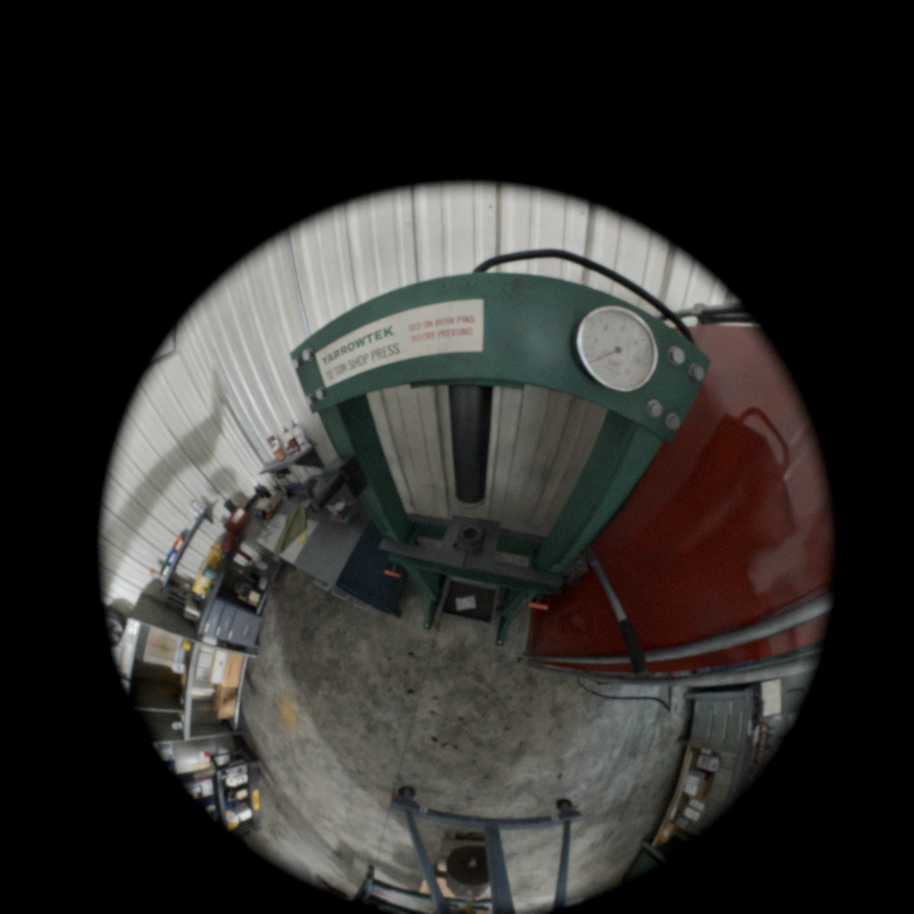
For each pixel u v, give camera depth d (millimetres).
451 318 90
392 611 1268
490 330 101
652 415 110
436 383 184
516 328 92
